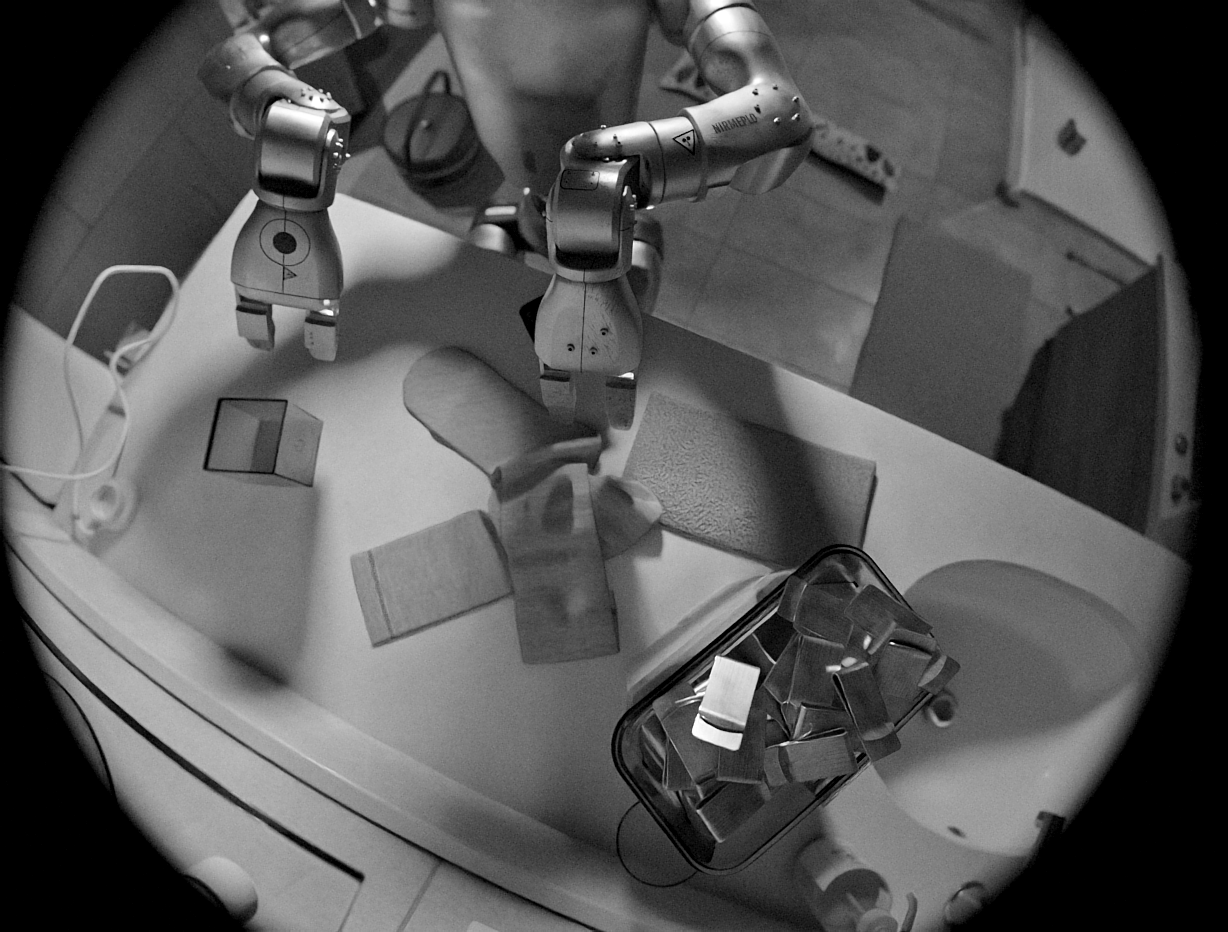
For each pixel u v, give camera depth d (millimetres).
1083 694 617
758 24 395
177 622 505
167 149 1034
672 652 415
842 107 1802
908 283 1600
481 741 495
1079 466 1208
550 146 588
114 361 562
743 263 1617
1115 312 1245
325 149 352
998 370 1526
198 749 363
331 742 442
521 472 551
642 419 571
